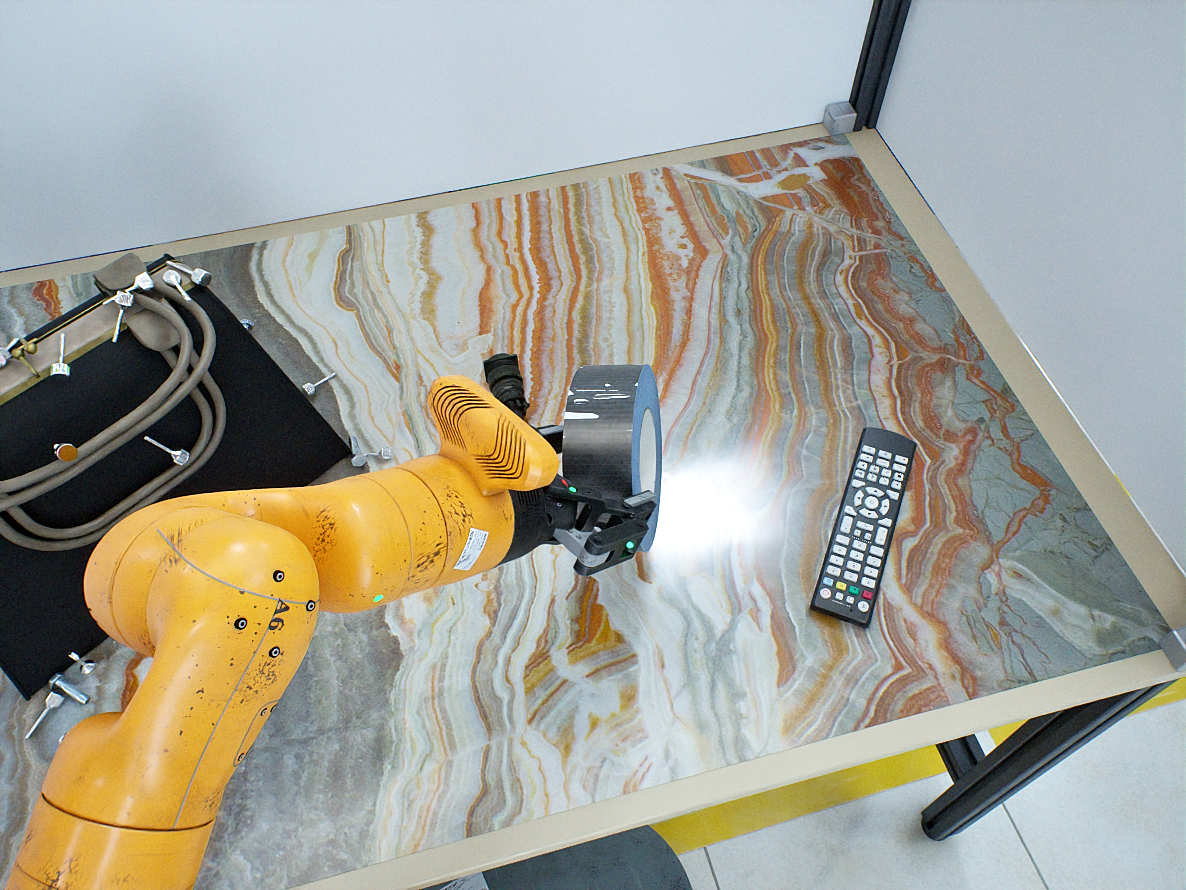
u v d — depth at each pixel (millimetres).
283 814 710
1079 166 828
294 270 1038
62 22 850
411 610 803
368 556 450
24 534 688
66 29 856
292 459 843
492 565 538
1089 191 822
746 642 781
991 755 1119
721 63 1062
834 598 788
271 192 1048
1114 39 759
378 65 958
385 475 489
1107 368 849
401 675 770
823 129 1163
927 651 775
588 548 560
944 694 754
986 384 931
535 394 934
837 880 1341
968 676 762
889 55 1076
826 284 1012
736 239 1054
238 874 687
